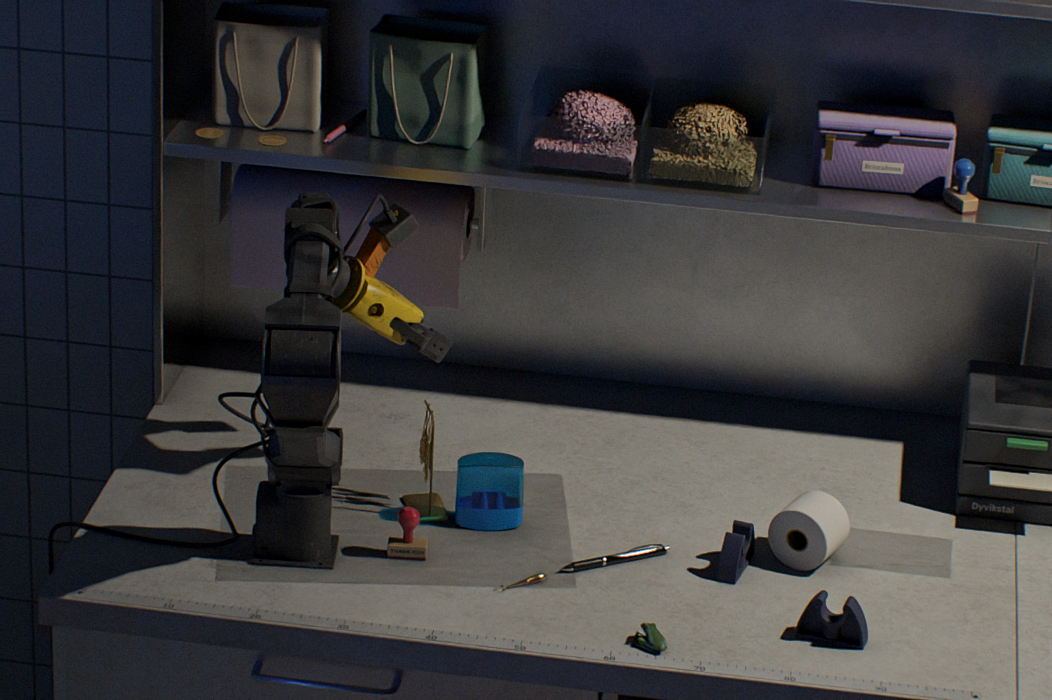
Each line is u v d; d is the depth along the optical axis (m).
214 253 3.888
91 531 3.427
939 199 3.553
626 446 3.702
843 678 3.203
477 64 3.595
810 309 3.795
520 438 3.708
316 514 3.356
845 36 3.639
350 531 3.460
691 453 3.693
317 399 3.093
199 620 3.267
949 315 3.770
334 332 3.117
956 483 3.620
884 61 3.644
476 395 3.817
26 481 4.100
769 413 3.810
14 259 3.961
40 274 3.964
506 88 3.733
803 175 3.603
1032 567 3.458
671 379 3.865
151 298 3.954
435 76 3.597
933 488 3.636
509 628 3.270
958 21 3.609
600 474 3.627
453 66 3.585
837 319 3.796
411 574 3.454
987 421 3.519
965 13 3.603
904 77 3.649
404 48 3.586
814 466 3.676
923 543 3.501
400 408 3.770
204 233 3.879
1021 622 3.336
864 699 3.184
